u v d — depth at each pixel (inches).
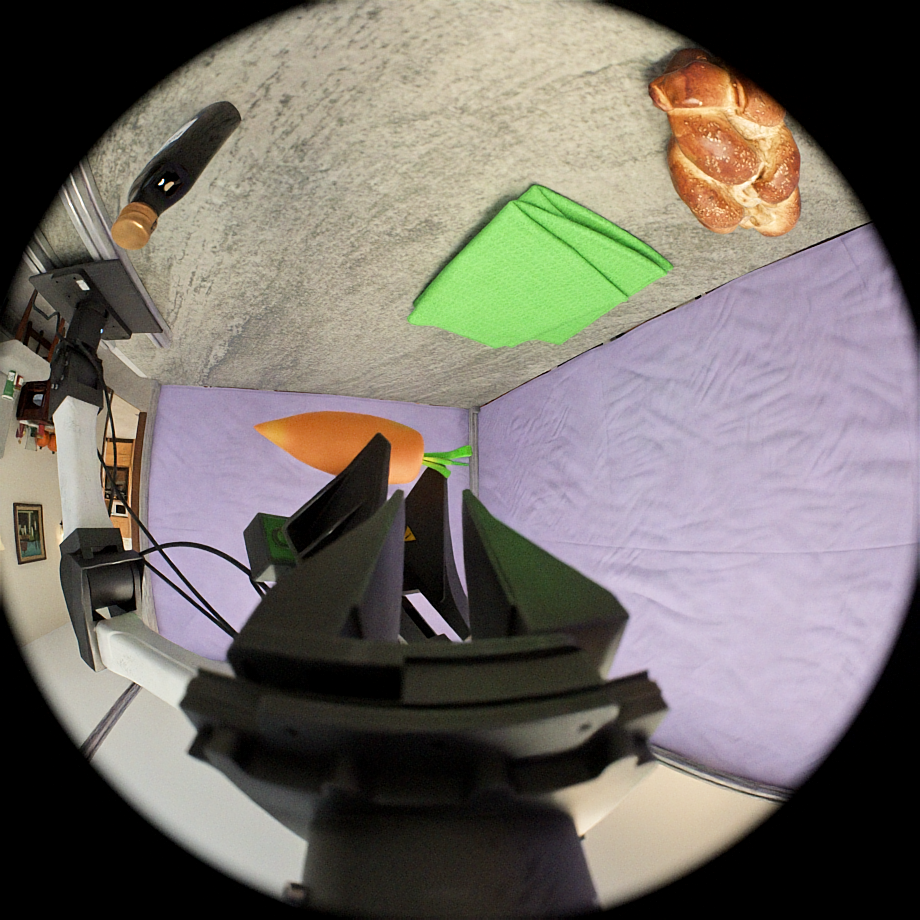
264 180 8.12
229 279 13.48
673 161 6.30
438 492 8.83
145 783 17.07
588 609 2.13
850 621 5.88
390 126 6.92
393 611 3.63
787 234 7.70
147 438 23.84
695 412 15.93
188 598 9.64
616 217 10.61
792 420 10.34
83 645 5.65
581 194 9.71
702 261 11.93
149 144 4.12
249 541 8.86
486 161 8.59
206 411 27.99
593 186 9.19
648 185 8.45
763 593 10.97
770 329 10.99
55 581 48.55
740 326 12.71
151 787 17.11
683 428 16.64
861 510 6.61
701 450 15.55
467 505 4.27
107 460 176.43
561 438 26.89
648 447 19.11
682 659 14.45
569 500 25.58
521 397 32.18
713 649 12.86
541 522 28.47
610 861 16.49
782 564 10.27
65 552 6.59
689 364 16.19
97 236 5.86
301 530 7.08
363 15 2.58
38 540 42.66
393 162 8.51
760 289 11.08
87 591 6.33
